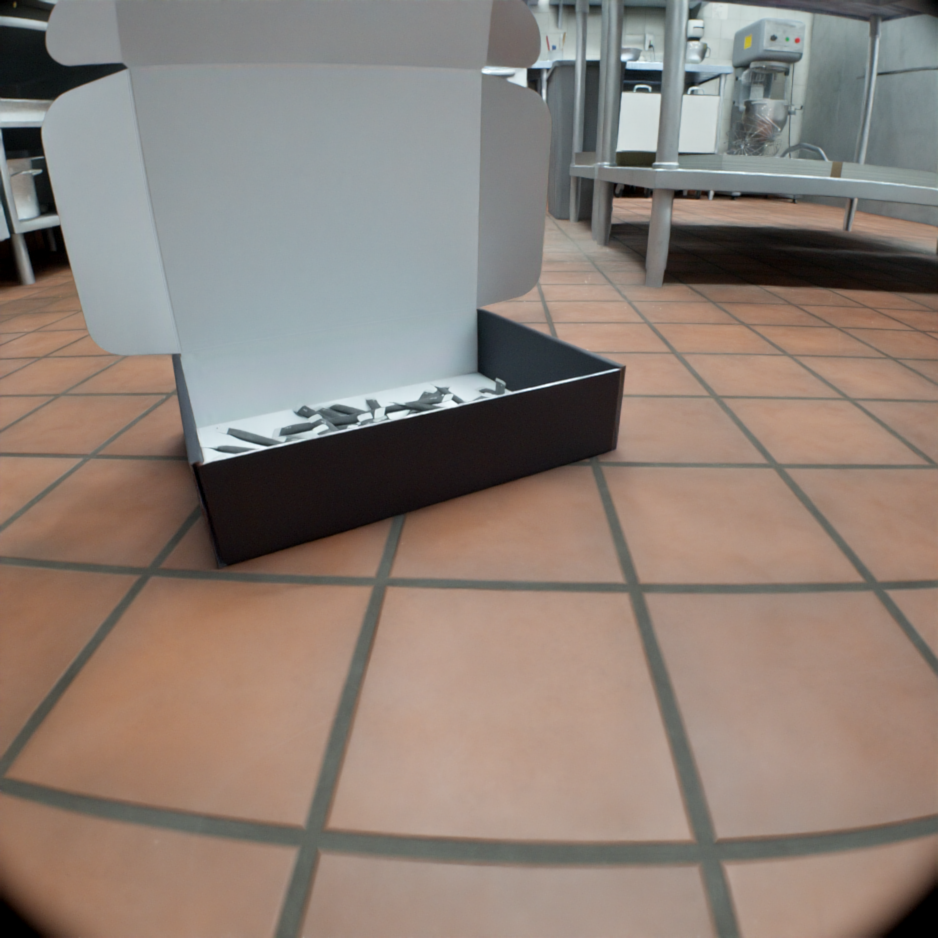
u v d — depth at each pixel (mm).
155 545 373
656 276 1094
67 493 435
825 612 303
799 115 4231
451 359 644
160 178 434
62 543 374
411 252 568
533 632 300
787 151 1872
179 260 469
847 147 3652
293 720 252
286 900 182
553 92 2325
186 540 378
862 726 236
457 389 619
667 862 192
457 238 585
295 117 462
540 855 197
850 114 3575
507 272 616
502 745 240
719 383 626
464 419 396
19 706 251
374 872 192
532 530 383
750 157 1096
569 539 373
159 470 468
